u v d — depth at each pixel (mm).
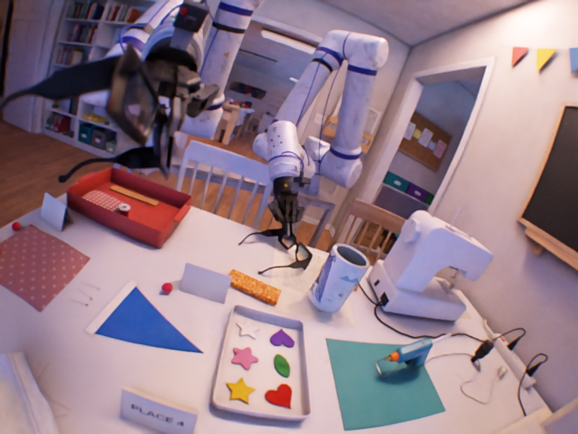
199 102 213
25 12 1211
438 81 1711
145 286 366
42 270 252
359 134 1028
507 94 849
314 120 2515
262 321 413
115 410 162
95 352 211
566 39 458
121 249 411
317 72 849
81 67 88
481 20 1038
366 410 288
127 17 1649
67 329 210
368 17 1955
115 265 367
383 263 657
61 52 1657
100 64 92
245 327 380
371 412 285
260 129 9445
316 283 519
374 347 440
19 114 1734
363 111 947
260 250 639
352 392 319
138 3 1664
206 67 748
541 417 205
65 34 1615
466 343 533
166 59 222
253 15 2010
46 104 1868
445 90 2357
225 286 417
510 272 681
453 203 1167
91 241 380
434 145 2619
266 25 2117
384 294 587
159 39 228
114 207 492
